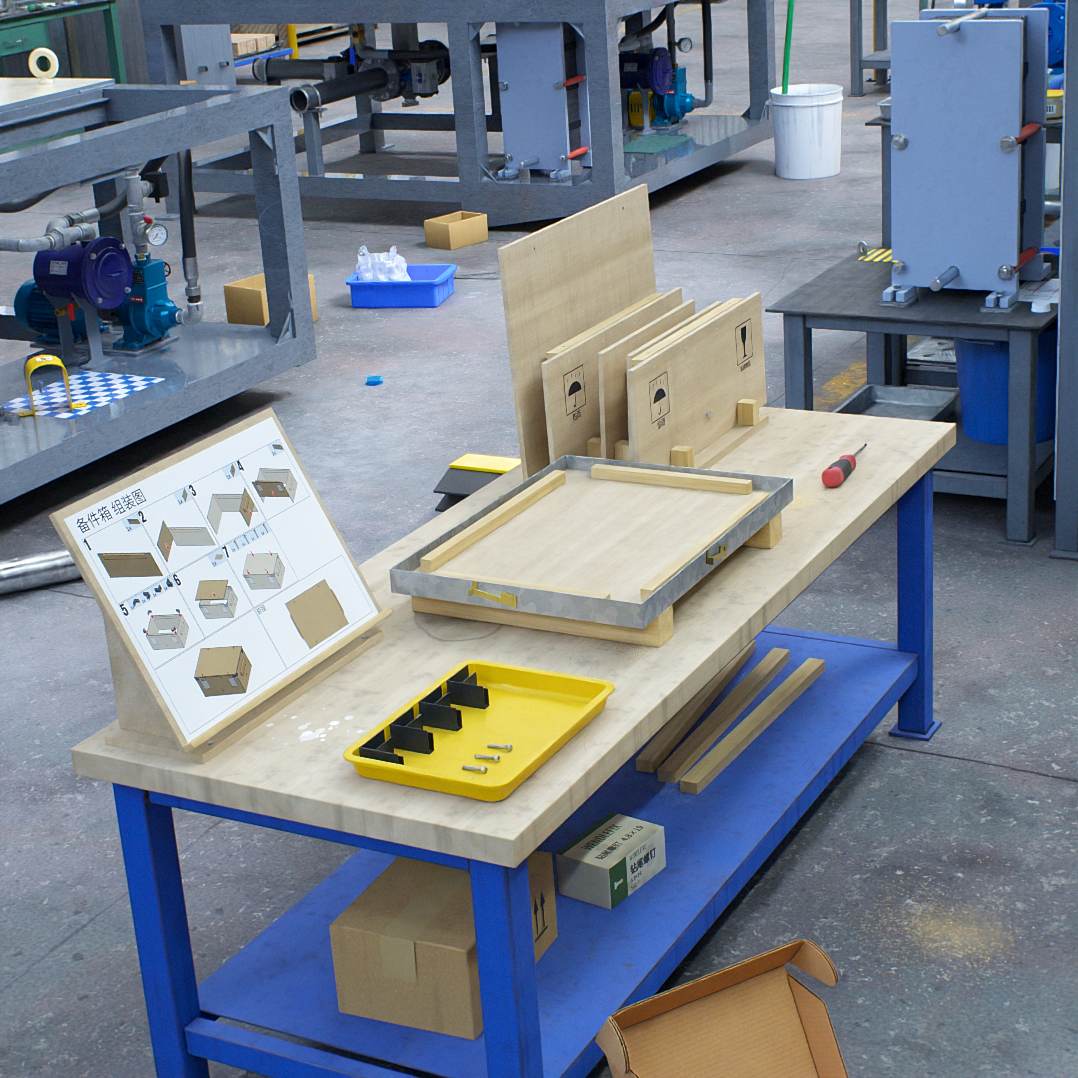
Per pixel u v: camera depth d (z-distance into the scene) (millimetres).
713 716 3348
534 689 2556
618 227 3504
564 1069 2493
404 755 2416
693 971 2970
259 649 2568
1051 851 3225
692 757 3228
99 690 4060
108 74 10245
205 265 7735
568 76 7881
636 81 8618
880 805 3403
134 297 5748
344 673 2663
